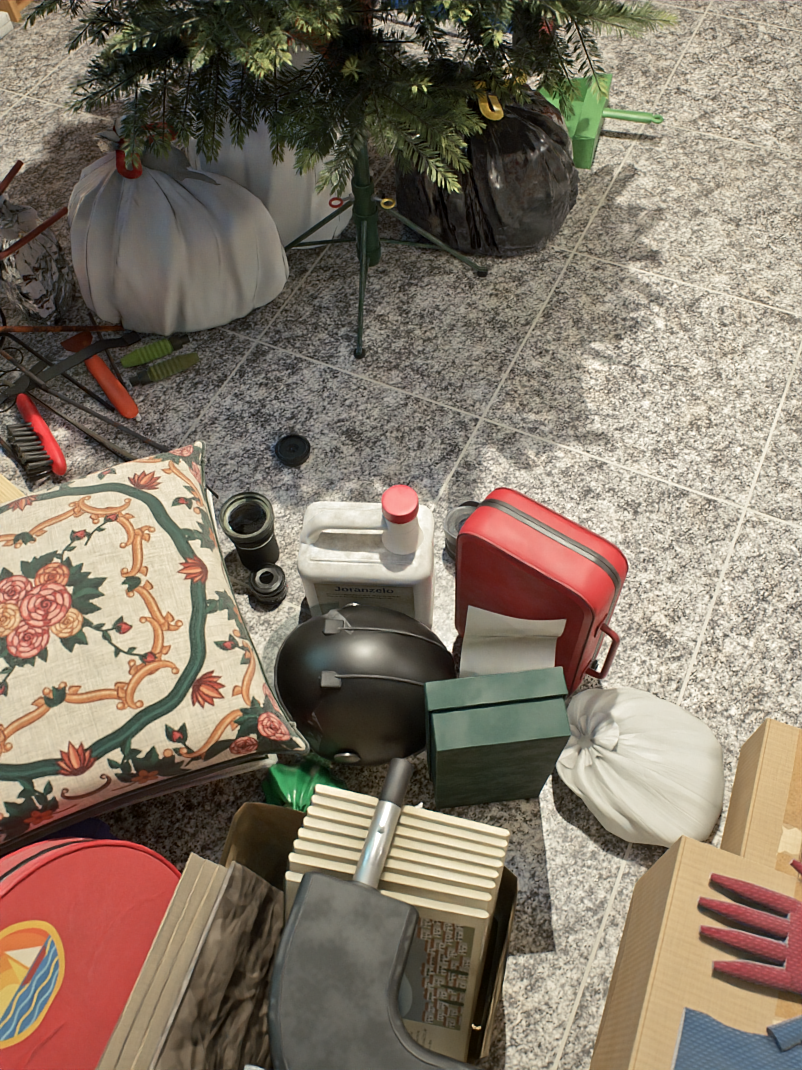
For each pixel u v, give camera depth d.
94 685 0.987
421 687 1.106
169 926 0.839
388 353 1.650
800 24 2.140
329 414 1.580
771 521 1.423
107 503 1.119
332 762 1.251
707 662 1.303
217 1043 0.861
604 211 1.827
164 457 1.190
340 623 1.121
